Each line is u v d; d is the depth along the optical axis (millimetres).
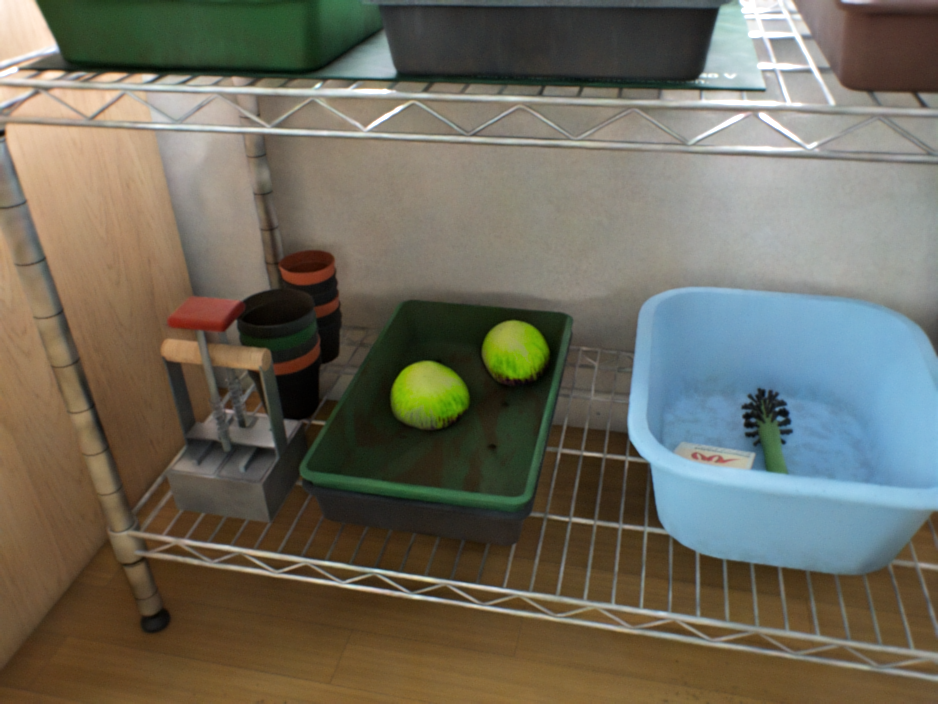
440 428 910
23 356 863
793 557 753
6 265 828
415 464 879
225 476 823
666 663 859
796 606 917
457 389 901
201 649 891
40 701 842
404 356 1061
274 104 1050
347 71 566
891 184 937
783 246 1003
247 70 577
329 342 1072
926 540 995
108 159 967
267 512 831
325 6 551
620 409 1169
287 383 939
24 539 890
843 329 937
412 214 1090
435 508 773
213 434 857
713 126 946
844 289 1014
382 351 999
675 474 700
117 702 838
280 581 969
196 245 1193
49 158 873
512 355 954
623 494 860
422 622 913
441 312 1073
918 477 774
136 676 864
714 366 989
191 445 866
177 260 1129
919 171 923
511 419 942
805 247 997
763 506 716
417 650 882
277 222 1103
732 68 543
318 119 1048
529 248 1079
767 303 947
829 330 943
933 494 660
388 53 610
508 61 529
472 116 1002
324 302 1036
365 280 1161
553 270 1088
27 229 662
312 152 1074
